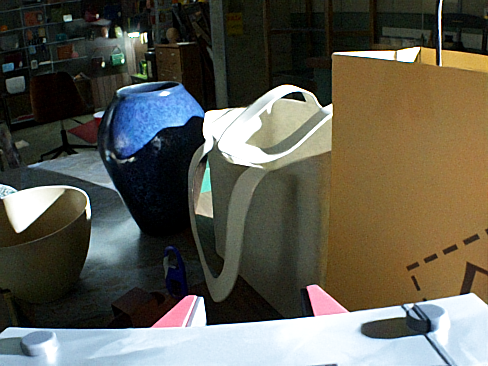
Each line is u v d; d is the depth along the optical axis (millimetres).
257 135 581
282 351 51
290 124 574
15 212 560
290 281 455
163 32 4724
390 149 240
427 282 240
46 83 2894
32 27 4837
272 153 417
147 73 5107
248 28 2860
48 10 4872
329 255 317
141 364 50
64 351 54
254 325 59
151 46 4975
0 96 4895
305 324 58
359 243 285
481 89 180
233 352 52
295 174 370
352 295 306
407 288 256
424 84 207
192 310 113
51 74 2873
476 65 276
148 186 585
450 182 210
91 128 4556
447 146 206
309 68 2873
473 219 203
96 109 5631
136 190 592
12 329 62
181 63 3996
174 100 576
